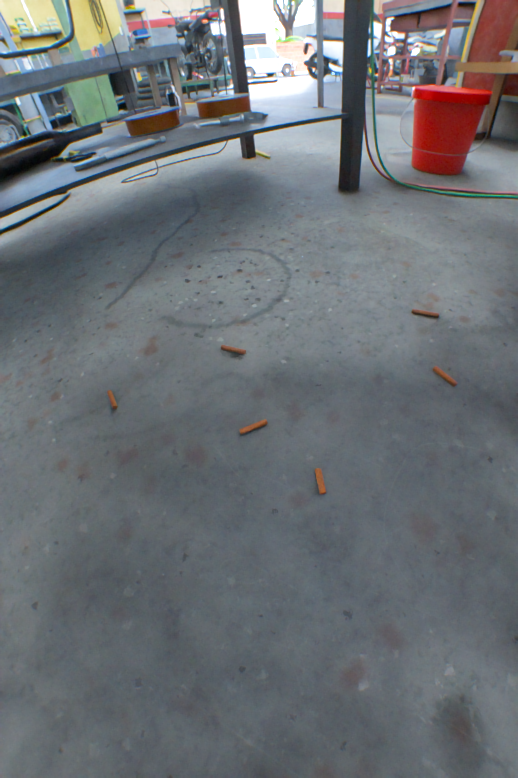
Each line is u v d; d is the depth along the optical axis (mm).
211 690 245
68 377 528
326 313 566
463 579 281
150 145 698
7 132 3965
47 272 814
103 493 384
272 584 303
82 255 851
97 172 590
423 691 226
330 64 5014
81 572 322
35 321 659
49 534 352
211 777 203
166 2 5322
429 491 346
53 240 973
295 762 205
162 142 714
